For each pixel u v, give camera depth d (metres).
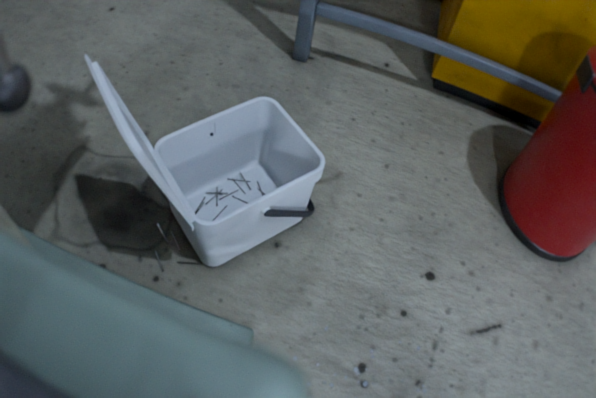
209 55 1.139
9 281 0.103
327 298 0.814
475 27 0.963
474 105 1.174
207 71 1.102
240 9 1.278
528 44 0.941
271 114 0.835
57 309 0.102
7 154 0.885
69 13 1.206
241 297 0.793
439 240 0.914
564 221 0.814
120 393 0.093
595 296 0.884
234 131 0.835
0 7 1.219
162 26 1.194
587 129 0.677
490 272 0.887
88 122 0.965
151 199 0.877
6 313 0.098
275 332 0.765
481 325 0.818
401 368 0.755
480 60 0.987
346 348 0.765
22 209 0.816
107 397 0.092
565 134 0.738
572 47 0.892
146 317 0.107
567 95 0.739
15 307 0.099
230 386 0.099
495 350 0.790
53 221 0.814
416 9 1.421
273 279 0.820
